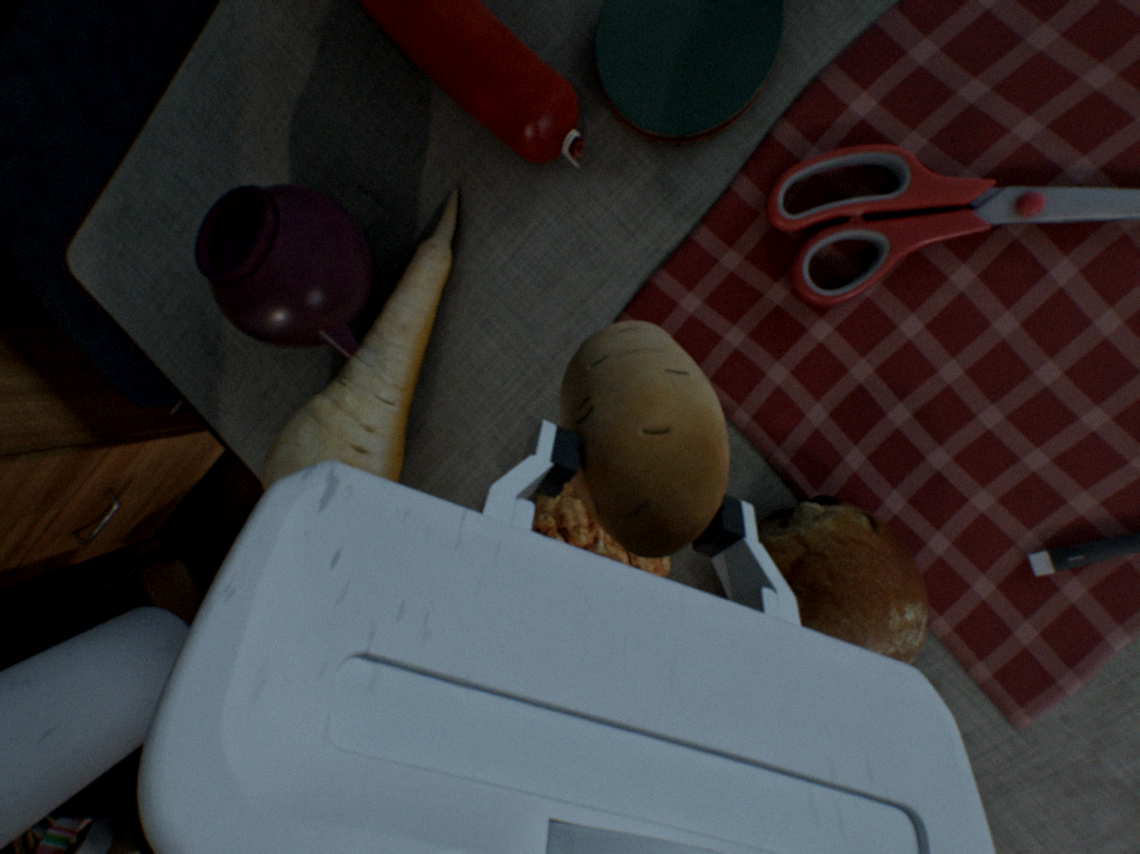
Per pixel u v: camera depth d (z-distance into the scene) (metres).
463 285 0.318
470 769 0.096
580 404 0.178
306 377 0.349
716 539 0.176
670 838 0.101
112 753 0.340
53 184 0.734
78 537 1.000
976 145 0.256
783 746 0.122
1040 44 0.246
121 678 0.348
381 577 0.107
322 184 0.328
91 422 0.888
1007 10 0.247
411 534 0.115
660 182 0.288
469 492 0.337
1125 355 0.256
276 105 0.326
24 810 0.294
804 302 0.281
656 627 0.127
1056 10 0.243
